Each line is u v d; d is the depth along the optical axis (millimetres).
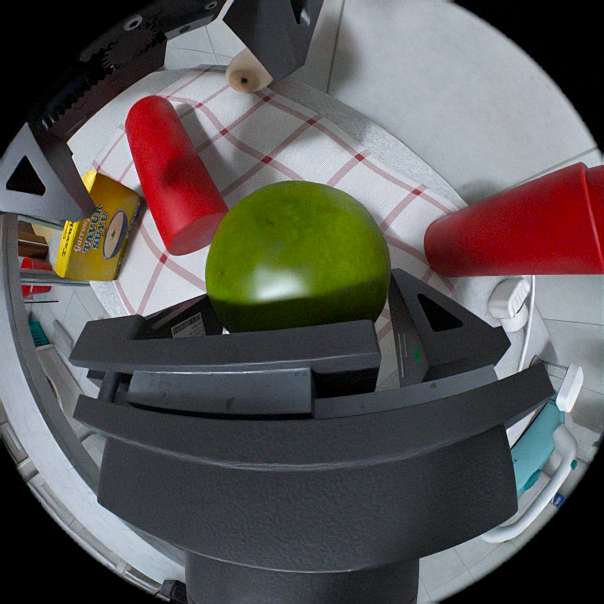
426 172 196
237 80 157
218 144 189
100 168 183
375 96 205
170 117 143
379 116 235
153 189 136
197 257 190
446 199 196
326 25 126
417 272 196
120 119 183
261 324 67
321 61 190
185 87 184
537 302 257
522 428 208
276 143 190
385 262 75
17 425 155
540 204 65
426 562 532
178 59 281
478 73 88
